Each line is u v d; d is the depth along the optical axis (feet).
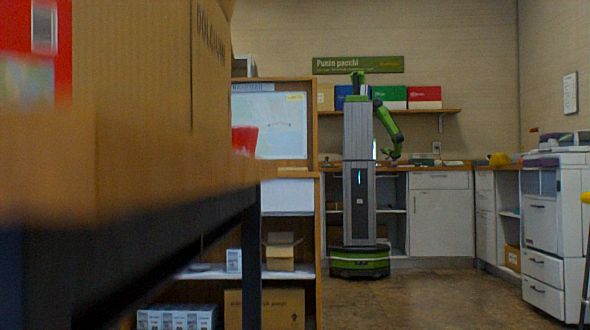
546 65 17.484
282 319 9.399
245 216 5.281
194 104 2.036
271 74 20.123
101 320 1.716
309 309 10.425
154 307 9.808
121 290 2.161
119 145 0.760
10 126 0.684
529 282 12.357
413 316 11.960
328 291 14.574
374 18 19.995
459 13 19.856
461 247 17.663
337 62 19.972
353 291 14.543
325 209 18.681
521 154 16.507
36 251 0.856
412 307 12.756
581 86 15.312
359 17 20.021
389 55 19.939
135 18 2.013
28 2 1.483
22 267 0.828
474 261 17.994
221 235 4.067
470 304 12.990
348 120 16.423
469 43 19.815
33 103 0.683
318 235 9.254
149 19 2.011
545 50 17.543
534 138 18.452
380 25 19.979
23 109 0.683
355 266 16.036
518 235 15.839
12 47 1.447
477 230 17.439
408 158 19.367
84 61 2.020
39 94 1.501
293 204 9.286
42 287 0.875
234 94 10.575
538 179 14.147
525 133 19.192
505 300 13.352
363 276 16.660
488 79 19.754
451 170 17.737
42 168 0.681
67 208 0.678
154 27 2.009
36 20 1.498
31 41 1.486
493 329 10.915
